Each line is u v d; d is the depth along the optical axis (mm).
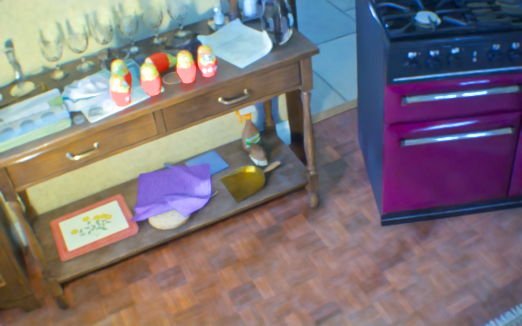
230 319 2416
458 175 2515
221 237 2752
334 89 3525
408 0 2351
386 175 2502
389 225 2700
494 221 2650
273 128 2996
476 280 2425
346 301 2425
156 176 2835
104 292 2575
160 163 2926
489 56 2160
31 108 2152
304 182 2715
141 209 2649
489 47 2140
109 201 2720
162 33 2521
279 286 2516
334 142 3166
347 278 2510
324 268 2562
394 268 2522
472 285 2409
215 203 2668
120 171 2851
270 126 2984
